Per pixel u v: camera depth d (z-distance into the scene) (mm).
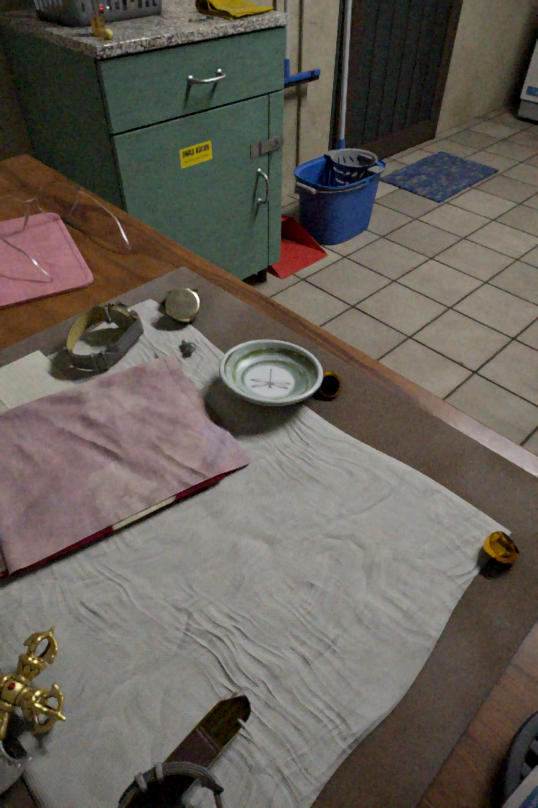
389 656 338
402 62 2666
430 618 356
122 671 330
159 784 279
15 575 375
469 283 2075
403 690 324
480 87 3357
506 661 338
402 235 2347
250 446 461
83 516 399
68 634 345
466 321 1897
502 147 3125
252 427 477
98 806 282
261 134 1628
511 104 3721
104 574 376
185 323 584
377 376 542
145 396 492
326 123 2561
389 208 2542
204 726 297
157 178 1452
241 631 349
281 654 339
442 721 313
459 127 3374
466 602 365
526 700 330
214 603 362
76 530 391
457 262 2186
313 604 362
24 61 1444
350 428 478
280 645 343
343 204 2147
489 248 2275
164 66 1307
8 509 402
